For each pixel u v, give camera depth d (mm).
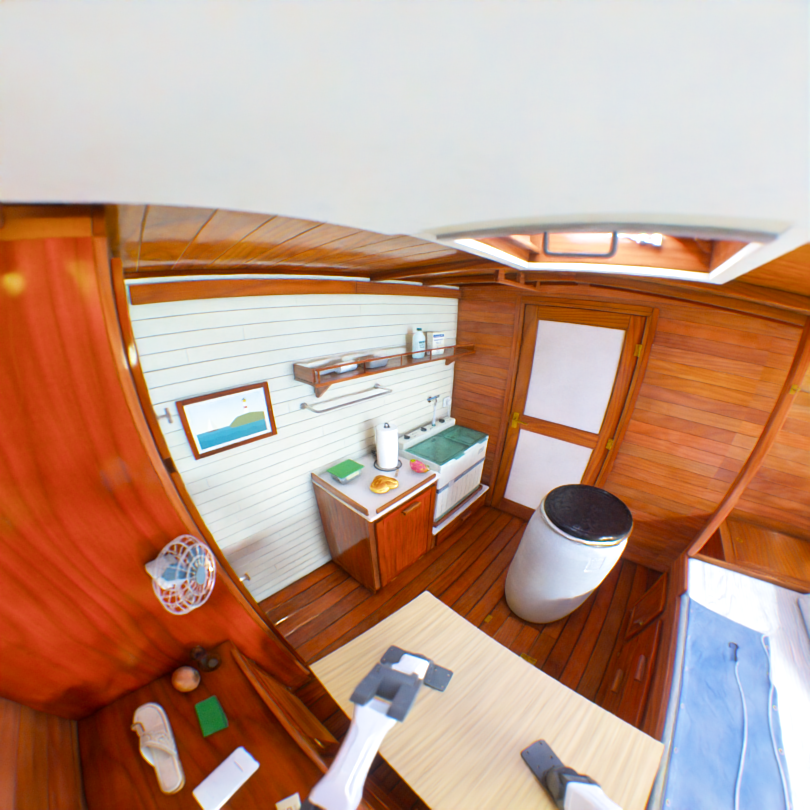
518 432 2122
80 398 327
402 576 1763
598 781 279
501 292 1860
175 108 92
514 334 1894
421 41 69
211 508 1140
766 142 81
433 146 169
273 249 740
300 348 1288
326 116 126
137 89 71
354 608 1499
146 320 781
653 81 70
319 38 65
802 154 76
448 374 2280
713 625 685
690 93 70
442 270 1163
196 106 95
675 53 52
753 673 469
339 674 575
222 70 74
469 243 584
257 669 647
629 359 1476
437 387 2218
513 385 2018
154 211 337
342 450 1677
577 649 1163
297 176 214
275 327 1165
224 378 1063
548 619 1280
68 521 328
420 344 1732
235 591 636
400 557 1618
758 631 598
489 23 58
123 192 173
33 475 282
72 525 334
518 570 1349
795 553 865
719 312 1081
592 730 390
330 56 76
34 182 111
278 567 1522
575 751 351
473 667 604
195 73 72
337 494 1397
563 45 63
